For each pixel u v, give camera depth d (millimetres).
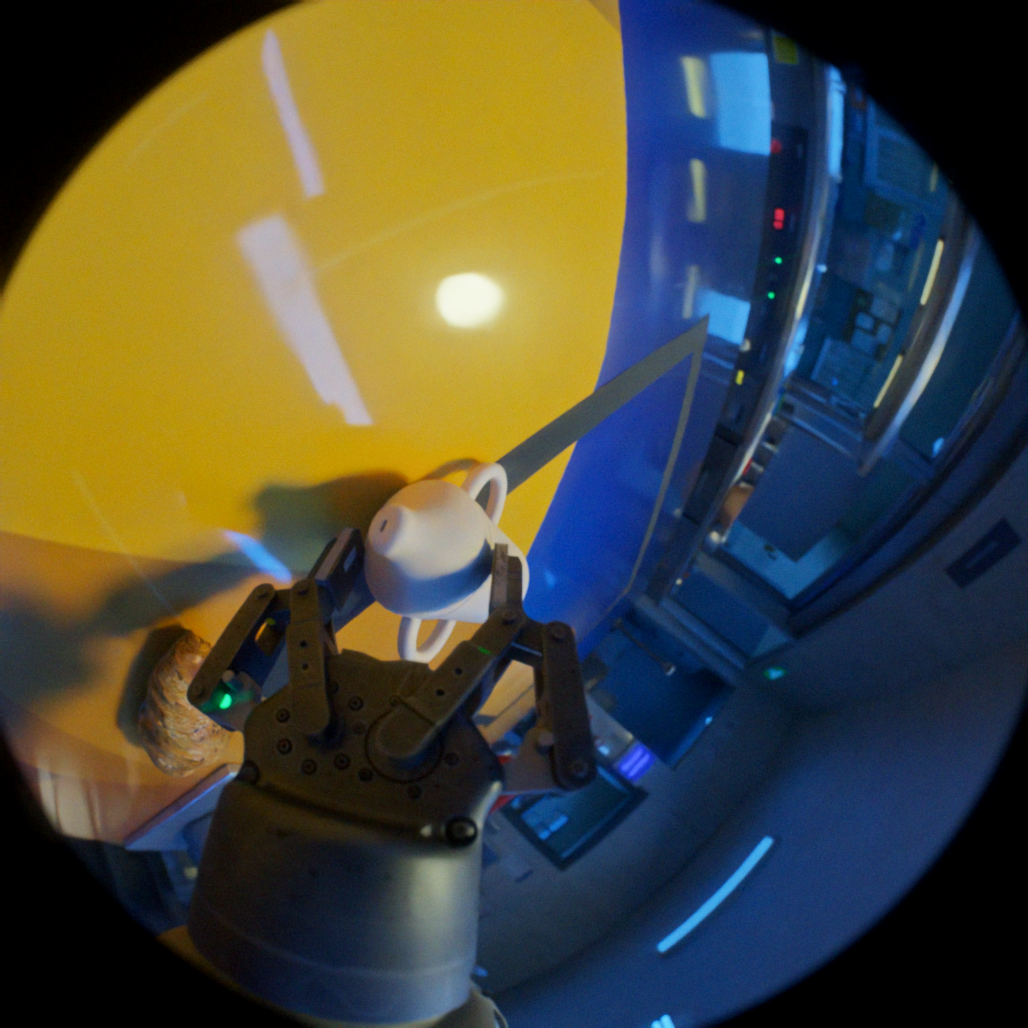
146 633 99
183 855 322
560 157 111
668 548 1749
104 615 78
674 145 136
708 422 597
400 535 115
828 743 1494
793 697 2181
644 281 215
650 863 1799
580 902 1659
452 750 77
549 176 116
